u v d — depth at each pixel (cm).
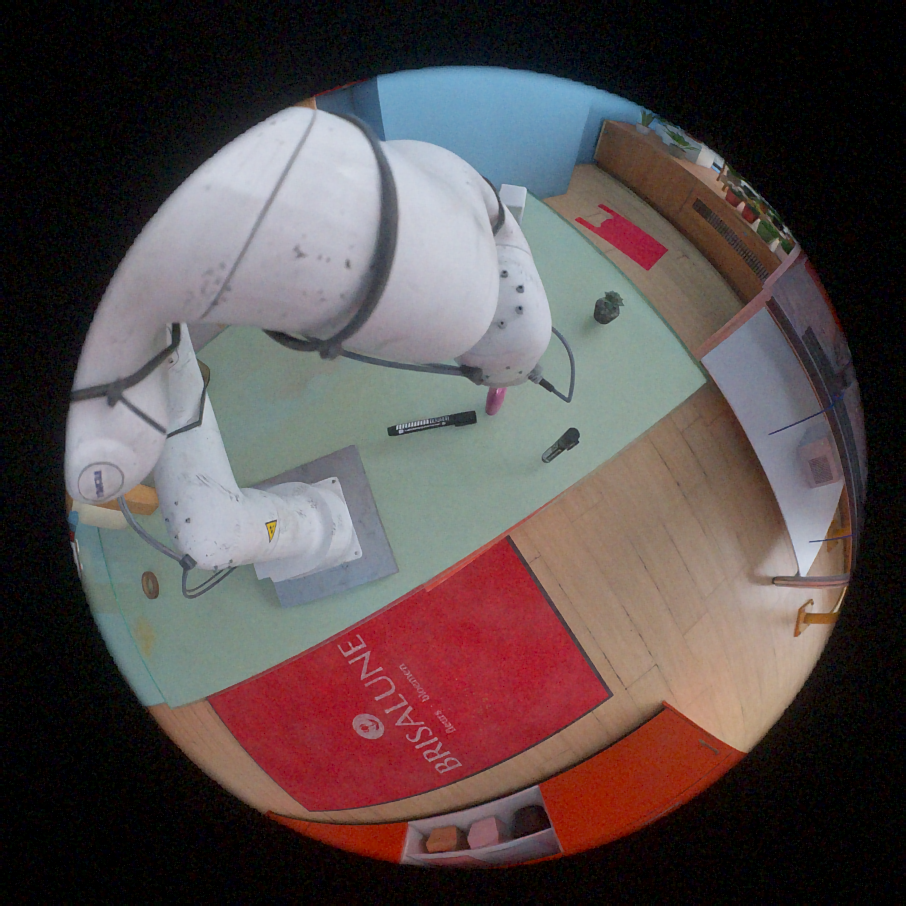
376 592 47.9
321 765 114.4
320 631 46.4
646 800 62.6
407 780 114.7
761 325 138.3
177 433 21.6
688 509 141.5
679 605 132.8
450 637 130.3
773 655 123.6
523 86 76.5
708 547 138.0
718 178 122.5
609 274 59.4
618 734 120.2
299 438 52.2
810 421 127.6
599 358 55.4
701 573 135.6
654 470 144.9
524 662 128.3
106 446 6.1
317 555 39.6
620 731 120.5
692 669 126.0
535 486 51.1
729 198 113.6
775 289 72.1
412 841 84.7
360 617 47.1
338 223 6.4
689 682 124.5
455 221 9.9
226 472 24.7
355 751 117.6
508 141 120.8
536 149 132.3
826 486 120.2
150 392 7.6
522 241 19.6
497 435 52.5
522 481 51.2
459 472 51.4
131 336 5.0
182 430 21.8
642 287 165.5
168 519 19.8
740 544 138.0
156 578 45.8
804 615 124.3
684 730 92.8
